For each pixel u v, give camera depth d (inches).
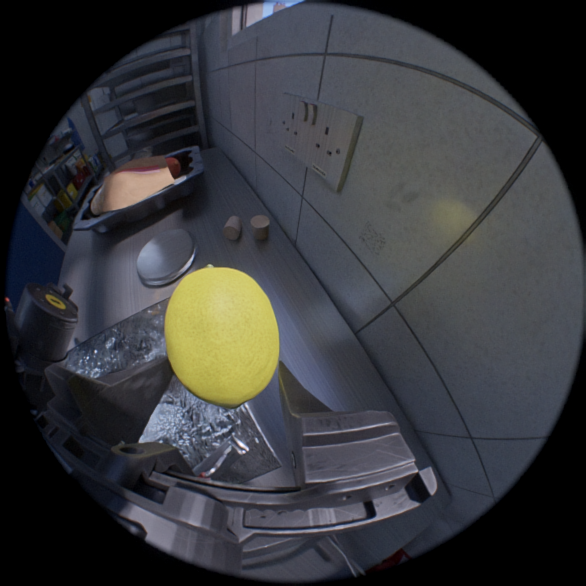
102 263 11.48
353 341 10.86
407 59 2.15
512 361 3.21
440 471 6.98
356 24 2.01
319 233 10.82
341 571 3.10
